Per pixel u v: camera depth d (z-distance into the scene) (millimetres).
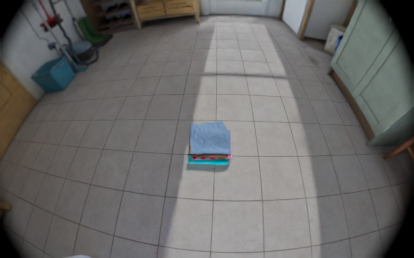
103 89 1069
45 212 562
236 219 551
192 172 673
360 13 560
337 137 709
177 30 1595
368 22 527
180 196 617
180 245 507
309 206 542
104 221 558
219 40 1364
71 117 932
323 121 775
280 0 1603
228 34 1444
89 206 593
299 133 744
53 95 1137
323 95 894
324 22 1188
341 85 905
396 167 554
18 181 658
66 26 1283
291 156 678
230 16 1823
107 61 1335
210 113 852
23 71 912
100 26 1778
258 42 1324
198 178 656
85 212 576
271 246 478
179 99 929
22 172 695
